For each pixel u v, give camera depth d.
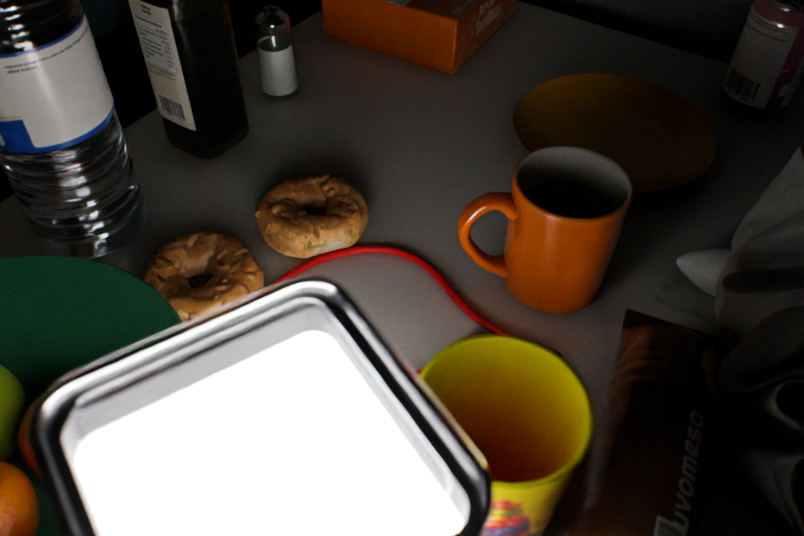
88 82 0.476
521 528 0.330
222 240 0.534
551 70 0.757
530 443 0.388
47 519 0.407
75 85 0.467
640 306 0.527
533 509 0.315
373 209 0.601
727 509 0.418
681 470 0.367
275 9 0.665
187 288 0.510
